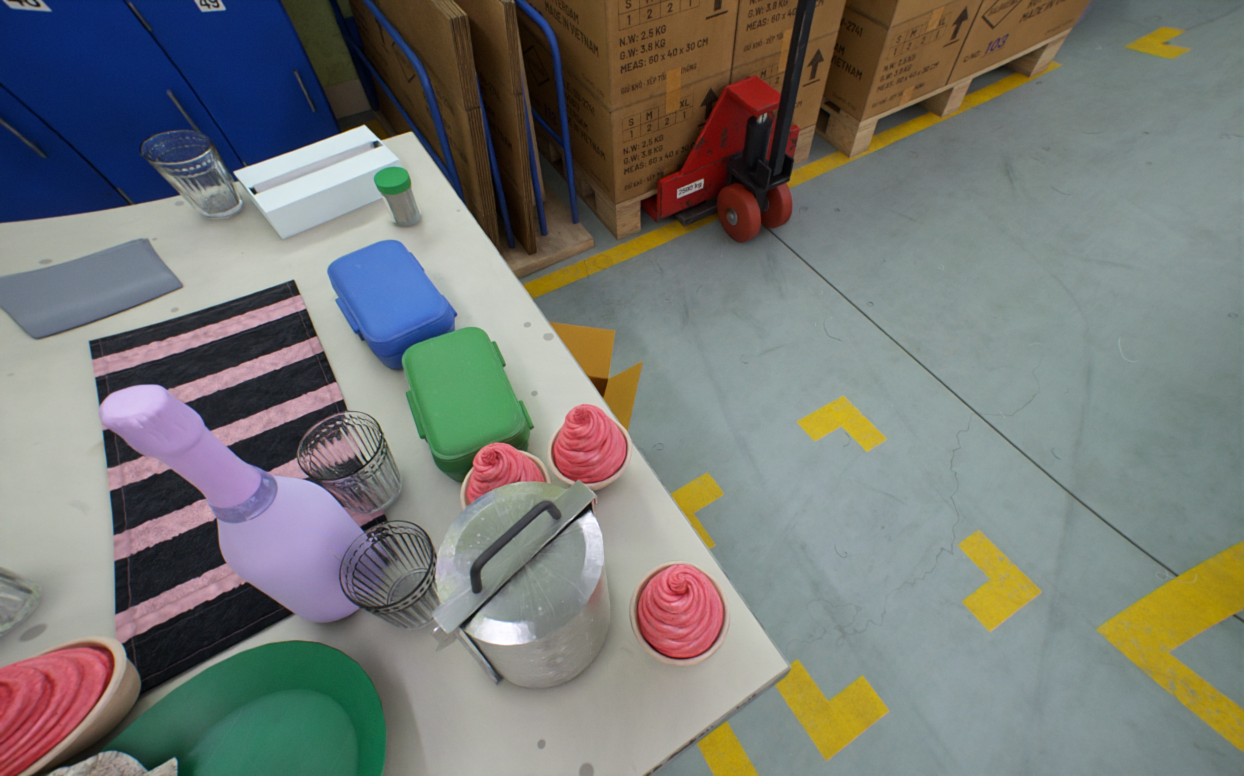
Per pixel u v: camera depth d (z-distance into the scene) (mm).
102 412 403
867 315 1872
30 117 1762
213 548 686
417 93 1873
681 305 1903
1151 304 1883
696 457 1591
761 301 1910
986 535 1468
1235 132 2317
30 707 539
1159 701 1290
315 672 597
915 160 2315
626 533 692
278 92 1924
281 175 990
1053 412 1666
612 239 2081
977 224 2105
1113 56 2652
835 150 2358
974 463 1578
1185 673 1320
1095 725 1259
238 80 1861
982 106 2508
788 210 1997
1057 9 2390
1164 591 1405
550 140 2217
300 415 784
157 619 646
